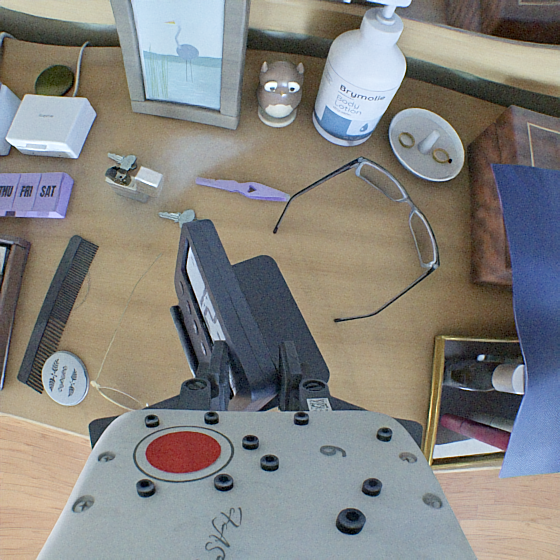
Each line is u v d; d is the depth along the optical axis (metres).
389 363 0.353
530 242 0.276
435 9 0.275
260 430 0.102
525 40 0.291
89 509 0.065
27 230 0.351
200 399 0.133
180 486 0.074
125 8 0.255
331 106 0.328
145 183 0.297
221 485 0.073
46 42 0.436
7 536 0.987
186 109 0.362
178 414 0.111
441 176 0.381
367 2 0.281
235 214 0.368
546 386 0.257
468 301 0.369
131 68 0.317
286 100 0.341
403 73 0.276
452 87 0.459
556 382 0.259
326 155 0.385
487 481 1.116
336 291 0.362
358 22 0.300
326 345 0.352
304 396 0.139
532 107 0.455
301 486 0.076
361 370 0.350
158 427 0.101
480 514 1.093
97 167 0.368
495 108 0.419
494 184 0.335
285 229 0.369
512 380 0.251
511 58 0.304
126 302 0.347
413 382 0.351
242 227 0.366
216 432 0.100
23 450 1.034
